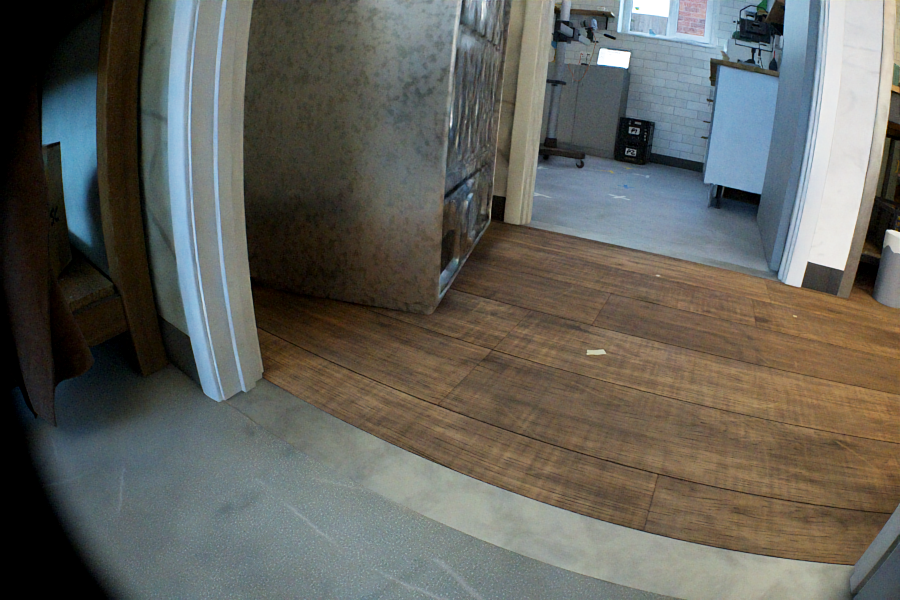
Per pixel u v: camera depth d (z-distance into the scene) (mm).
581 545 546
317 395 771
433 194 992
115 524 380
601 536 563
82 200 823
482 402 828
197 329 643
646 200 2746
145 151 611
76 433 487
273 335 928
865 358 1091
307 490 563
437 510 579
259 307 1032
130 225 619
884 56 1242
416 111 936
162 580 343
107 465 464
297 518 512
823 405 877
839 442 753
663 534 567
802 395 915
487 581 479
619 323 1188
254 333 751
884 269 1507
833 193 1471
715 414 845
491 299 1245
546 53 1740
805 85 1488
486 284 1332
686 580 490
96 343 579
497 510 594
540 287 1353
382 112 941
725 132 2645
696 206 2786
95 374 638
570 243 1777
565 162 3877
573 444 745
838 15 1263
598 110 4380
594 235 1915
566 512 602
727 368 1014
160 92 556
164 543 394
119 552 345
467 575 484
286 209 1028
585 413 828
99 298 595
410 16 870
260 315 997
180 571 368
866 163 1391
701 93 4331
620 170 3826
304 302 1093
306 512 526
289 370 823
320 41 895
